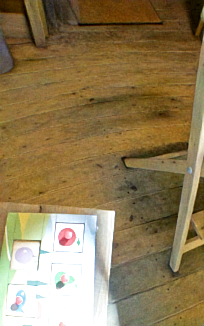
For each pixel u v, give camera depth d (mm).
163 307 885
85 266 416
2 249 397
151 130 1112
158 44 1384
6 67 1066
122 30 1361
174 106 1202
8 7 1055
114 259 902
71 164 980
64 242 420
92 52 1242
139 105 1154
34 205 439
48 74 1126
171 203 1009
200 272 947
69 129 1033
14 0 1041
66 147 1001
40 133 1002
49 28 1240
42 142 990
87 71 1180
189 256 958
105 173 995
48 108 1053
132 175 1014
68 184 952
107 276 428
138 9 1444
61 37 1236
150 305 879
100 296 416
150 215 976
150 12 1460
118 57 1266
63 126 1033
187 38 1470
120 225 942
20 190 911
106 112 1100
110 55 1260
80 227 433
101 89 1150
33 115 1027
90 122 1065
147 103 1170
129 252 919
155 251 938
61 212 445
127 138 1070
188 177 564
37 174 942
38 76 1111
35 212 436
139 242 936
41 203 911
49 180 943
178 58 1373
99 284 422
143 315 864
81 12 1320
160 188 1020
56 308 394
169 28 1466
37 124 1014
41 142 989
